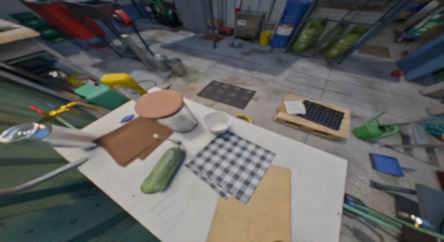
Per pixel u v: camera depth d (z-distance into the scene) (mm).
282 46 2413
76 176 342
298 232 204
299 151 291
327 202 229
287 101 1330
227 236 199
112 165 274
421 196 679
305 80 1786
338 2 1787
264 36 2347
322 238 199
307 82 1756
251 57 2232
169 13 2907
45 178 233
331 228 207
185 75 1890
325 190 241
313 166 269
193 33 3020
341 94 1592
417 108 1431
